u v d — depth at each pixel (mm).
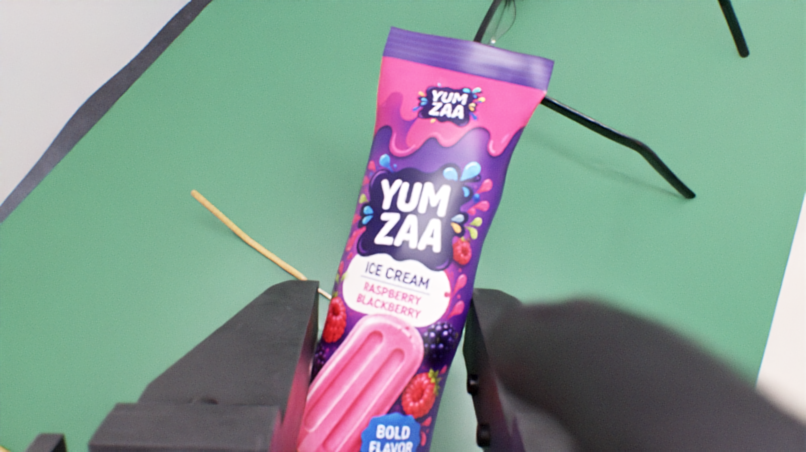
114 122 297
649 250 291
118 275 265
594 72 335
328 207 287
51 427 237
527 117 193
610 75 335
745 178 313
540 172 305
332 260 276
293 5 337
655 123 324
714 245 295
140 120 298
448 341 177
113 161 288
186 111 303
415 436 173
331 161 297
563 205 298
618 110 325
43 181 280
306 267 273
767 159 320
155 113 301
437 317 175
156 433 112
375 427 170
